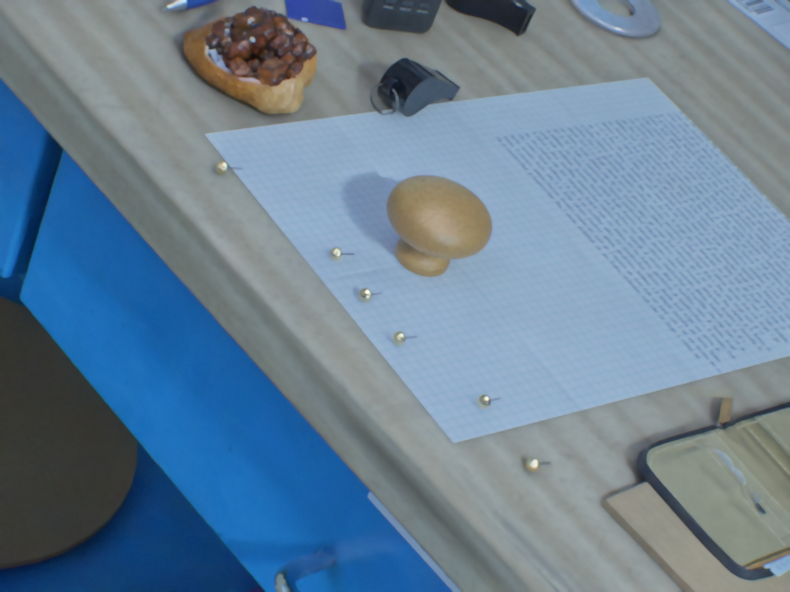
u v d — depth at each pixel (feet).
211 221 3.182
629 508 2.978
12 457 5.890
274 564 3.361
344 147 3.440
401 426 2.973
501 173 3.534
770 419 3.215
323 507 3.241
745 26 4.236
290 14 3.683
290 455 3.271
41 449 5.952
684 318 3.393
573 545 2.903
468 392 3.075
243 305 3.135
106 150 3.299
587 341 3.262
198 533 5.994
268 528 3.352
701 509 3.011
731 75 4.060
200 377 3.394
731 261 3.564
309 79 3.451
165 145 3.288
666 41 4.075
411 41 3.761
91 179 3.347
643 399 3.201
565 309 3.305
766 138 3.921
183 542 5.948
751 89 4.045
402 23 3.761
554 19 3.993
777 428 3.203
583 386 3.174
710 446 3.129
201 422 3.418
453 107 3.639
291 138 3.410
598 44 3.976
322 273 3.173
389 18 3.748
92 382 3.619
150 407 3.511
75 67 3.367
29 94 3.420
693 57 4.063
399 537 3.128
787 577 2.976
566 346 3.235
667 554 2.930
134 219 3.284
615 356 3.256
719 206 3.683
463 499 2.901
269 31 3.401
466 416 3.033
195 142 3.320
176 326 3.410
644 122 3.813
